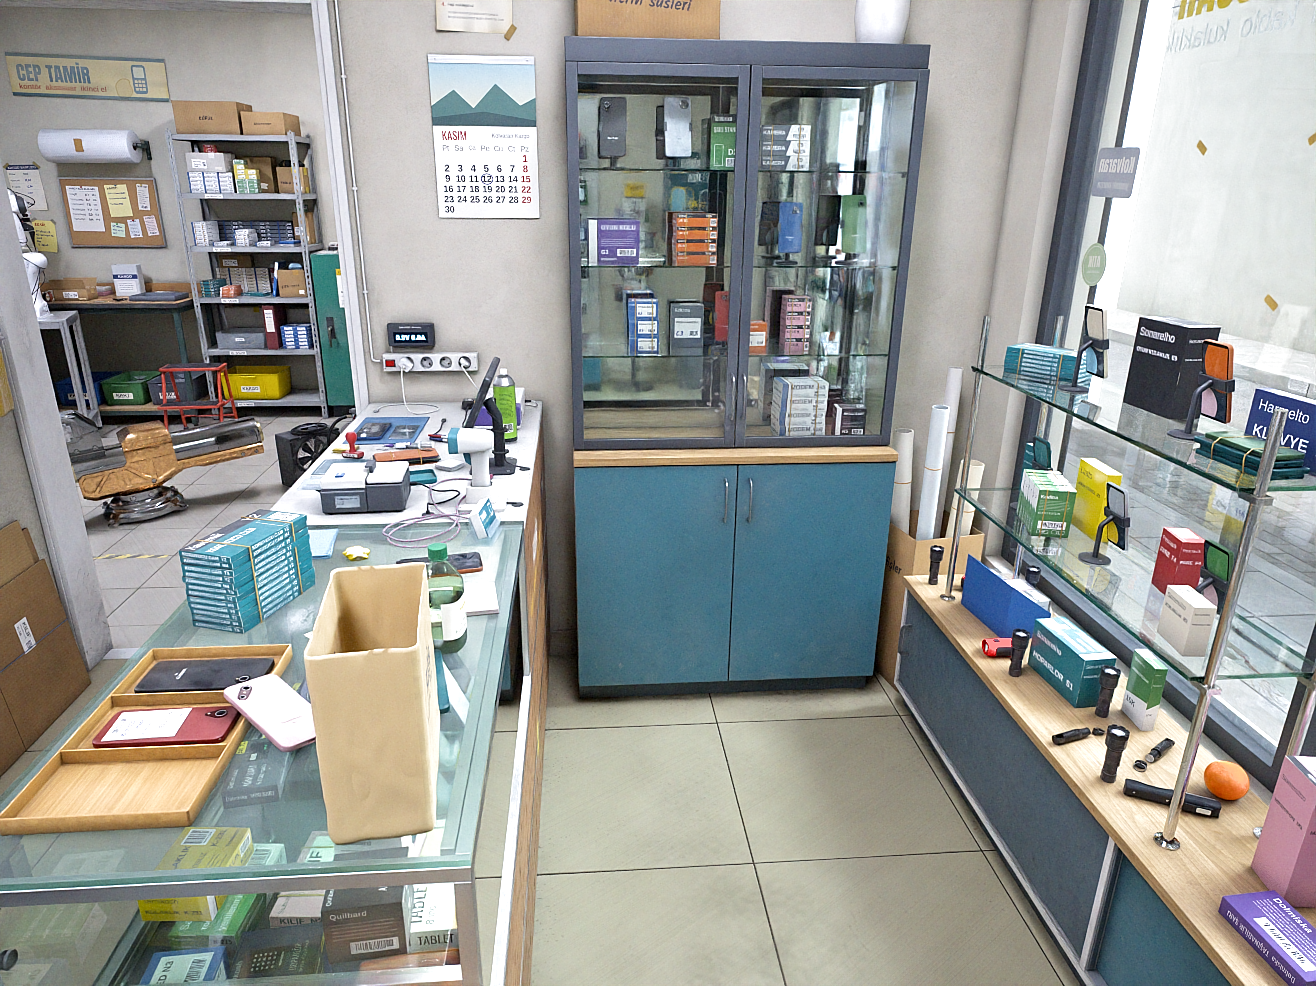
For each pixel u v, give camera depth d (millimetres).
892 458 2576
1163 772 1782
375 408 2670
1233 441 1467
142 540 4059
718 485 2565
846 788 2432
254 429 4549
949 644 2384
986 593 2361
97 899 871
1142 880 1599
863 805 2366
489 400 2060
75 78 5680
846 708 2805
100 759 1031
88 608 2973
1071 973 1865
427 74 2441
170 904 1019
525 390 2772
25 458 2704
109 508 4307
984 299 2795
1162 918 1545
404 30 2399
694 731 2681
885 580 2913
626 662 2744
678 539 2614
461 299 2659
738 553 2646
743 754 2573
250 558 1332
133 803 964
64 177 5865
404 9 2382
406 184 2535
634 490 2548
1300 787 1415
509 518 1803
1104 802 1693
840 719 2747
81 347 5661
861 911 2019
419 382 2736
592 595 2654
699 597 2687
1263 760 1775
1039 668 2131
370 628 1056
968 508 2751
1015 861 2031
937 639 2465
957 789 2432
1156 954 1563
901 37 2347
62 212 5954
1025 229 2565
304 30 5702
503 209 2575
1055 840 1862
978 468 2703
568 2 2409
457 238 2598
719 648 2755
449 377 2738
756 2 2448
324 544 1651
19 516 2675
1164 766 1800
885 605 2926
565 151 2540
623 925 1975
